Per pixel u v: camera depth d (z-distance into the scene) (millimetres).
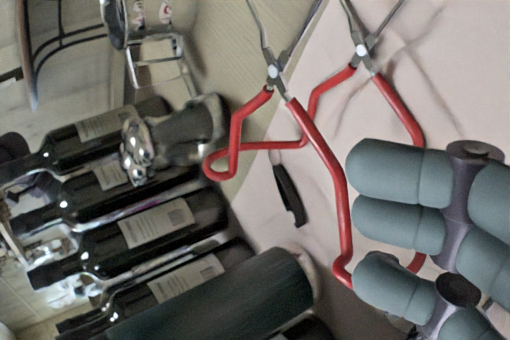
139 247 525
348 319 430
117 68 2457
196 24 484
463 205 76
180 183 617
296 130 395
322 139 236
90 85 2513
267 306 409
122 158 499
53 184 701
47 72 2179
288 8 342
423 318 93
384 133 304
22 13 1406
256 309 403
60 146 557
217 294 402
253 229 545
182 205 568
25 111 2313
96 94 2621
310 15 204
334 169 231
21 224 501
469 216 76
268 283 419
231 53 443
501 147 223
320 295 451
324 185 388
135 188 571
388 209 96
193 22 480
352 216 103
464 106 237
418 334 330
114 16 499
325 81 327
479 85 222
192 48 514
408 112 276
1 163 594
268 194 480
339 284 422
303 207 430
